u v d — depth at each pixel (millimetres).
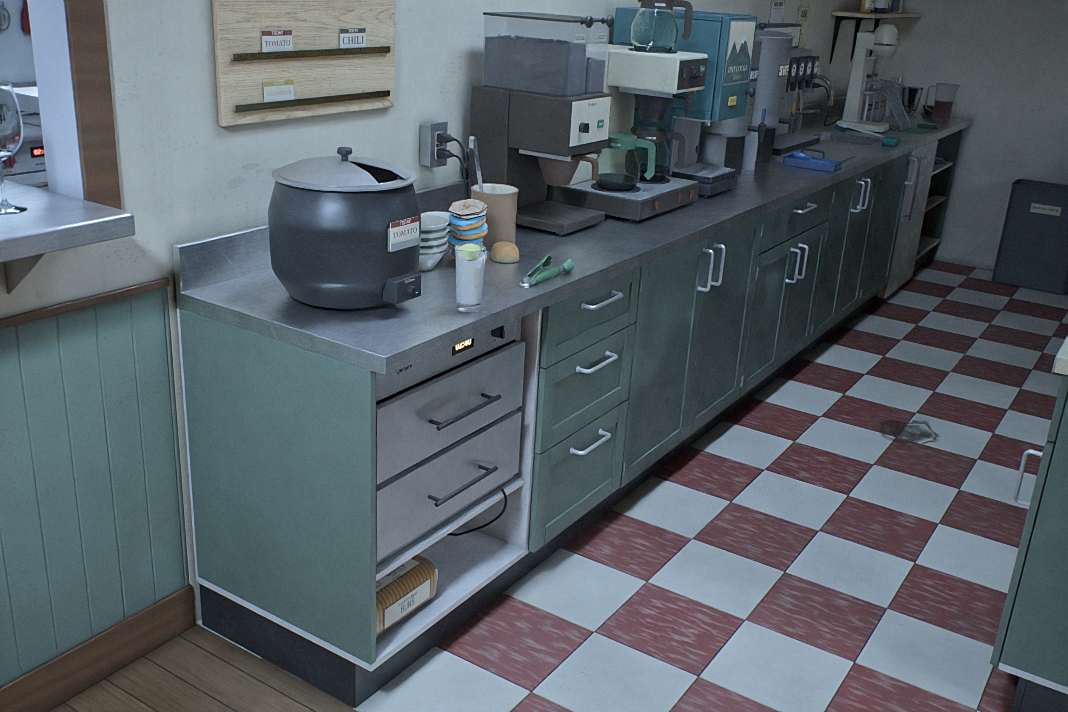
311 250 2215
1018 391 4604
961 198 6540
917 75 6489
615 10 3764
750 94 3706
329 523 2304
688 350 3467
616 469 3193
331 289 2246
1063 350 2302
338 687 2451
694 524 3336
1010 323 5534
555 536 3109
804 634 2809
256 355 2287
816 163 4349
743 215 3527
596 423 2996
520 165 3158
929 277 6319
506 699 2496
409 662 2587
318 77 2593
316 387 2206
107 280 2243
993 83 6264
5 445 2131
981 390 4588
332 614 2385
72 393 2235
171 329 2420
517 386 2650
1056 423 2318
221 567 2581
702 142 3994
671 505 3447
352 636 2367
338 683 2447
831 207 4425
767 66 4134
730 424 4093
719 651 2723
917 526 3403
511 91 3015
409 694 2494
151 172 2272
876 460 3860
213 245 2420
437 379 2361
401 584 2475
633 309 3023
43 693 2346
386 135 2886
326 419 2216
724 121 3939
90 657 2435
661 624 2816
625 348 3040
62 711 2375
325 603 2389
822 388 4509
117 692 2445
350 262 2223
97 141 2129
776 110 4222
